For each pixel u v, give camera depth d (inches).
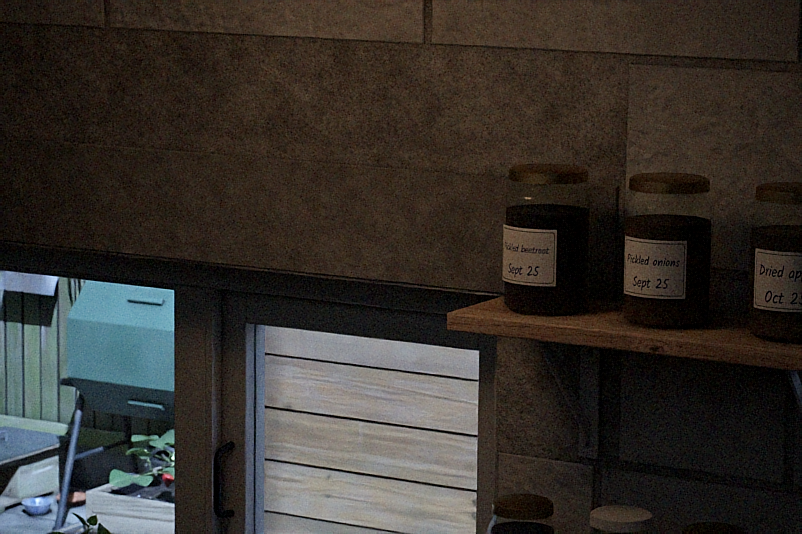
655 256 96.50
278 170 111.56
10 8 118.08
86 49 116.27
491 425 113.76
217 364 120.52
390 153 108.64
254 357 120.90
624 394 104.22
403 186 108.38
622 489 104.83
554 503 106.57
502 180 105.87
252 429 121.31
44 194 118.45
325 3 109.21
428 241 108.09
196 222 114.19
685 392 102.79
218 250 113.76
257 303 119.45
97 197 116.88
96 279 123.98
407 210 108.43
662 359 103.13
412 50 107.43
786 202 93.70
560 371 102.00
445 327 114.34
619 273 103.76
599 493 105.54
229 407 121.05
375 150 109.00
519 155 105.44
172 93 114.10
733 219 100.74
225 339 120.67
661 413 103.47
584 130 103.75
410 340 115.37
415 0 106.91
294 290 117.14
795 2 98.24
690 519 103.40
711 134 100.76
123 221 116.29
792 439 100.77
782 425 100.79
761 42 99.17
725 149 100.53
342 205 110.08
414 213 108.27
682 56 101.01
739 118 100.06
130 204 115.96
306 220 111.14
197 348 120.41
